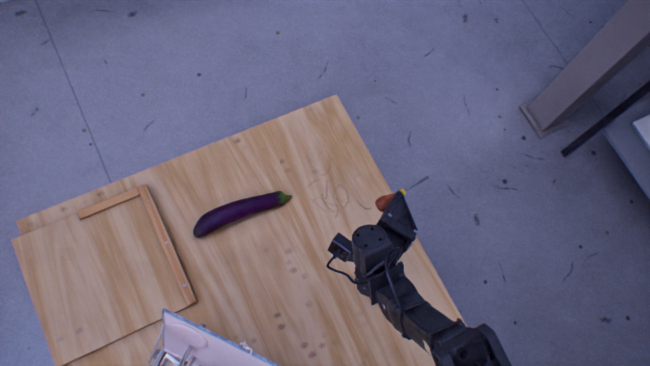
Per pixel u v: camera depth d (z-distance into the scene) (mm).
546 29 2590
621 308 2162
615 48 1867
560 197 2297
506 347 2056
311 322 1168
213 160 1266
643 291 2197
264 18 2425
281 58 2366
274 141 1300
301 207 1253
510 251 2188
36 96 2175
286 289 1185
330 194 1272
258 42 2380
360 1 2518
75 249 1150
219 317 1149
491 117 2390
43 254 1139
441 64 2453
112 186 1217
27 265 1128
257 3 2448
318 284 1197
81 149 2122
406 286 950
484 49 2509
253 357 887
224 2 2429
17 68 2206
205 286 1167
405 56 2445
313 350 1149
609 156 2393
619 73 2553
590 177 2346
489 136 2356
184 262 1179
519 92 2451
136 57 2285
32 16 2293
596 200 2312
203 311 1149
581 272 2193
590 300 2158
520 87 2461
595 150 2395
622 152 2113
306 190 1268
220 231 1211
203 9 2404
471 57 2485
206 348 941
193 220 1213
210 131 2211
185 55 2316
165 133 2186
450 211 2216
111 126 2169
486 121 2380
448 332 778
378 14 2505
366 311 1190
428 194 2230
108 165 2113
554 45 2564
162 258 1165
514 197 2271
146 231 1180
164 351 1035
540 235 2227
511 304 2114
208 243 1199
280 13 2444
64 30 2289
